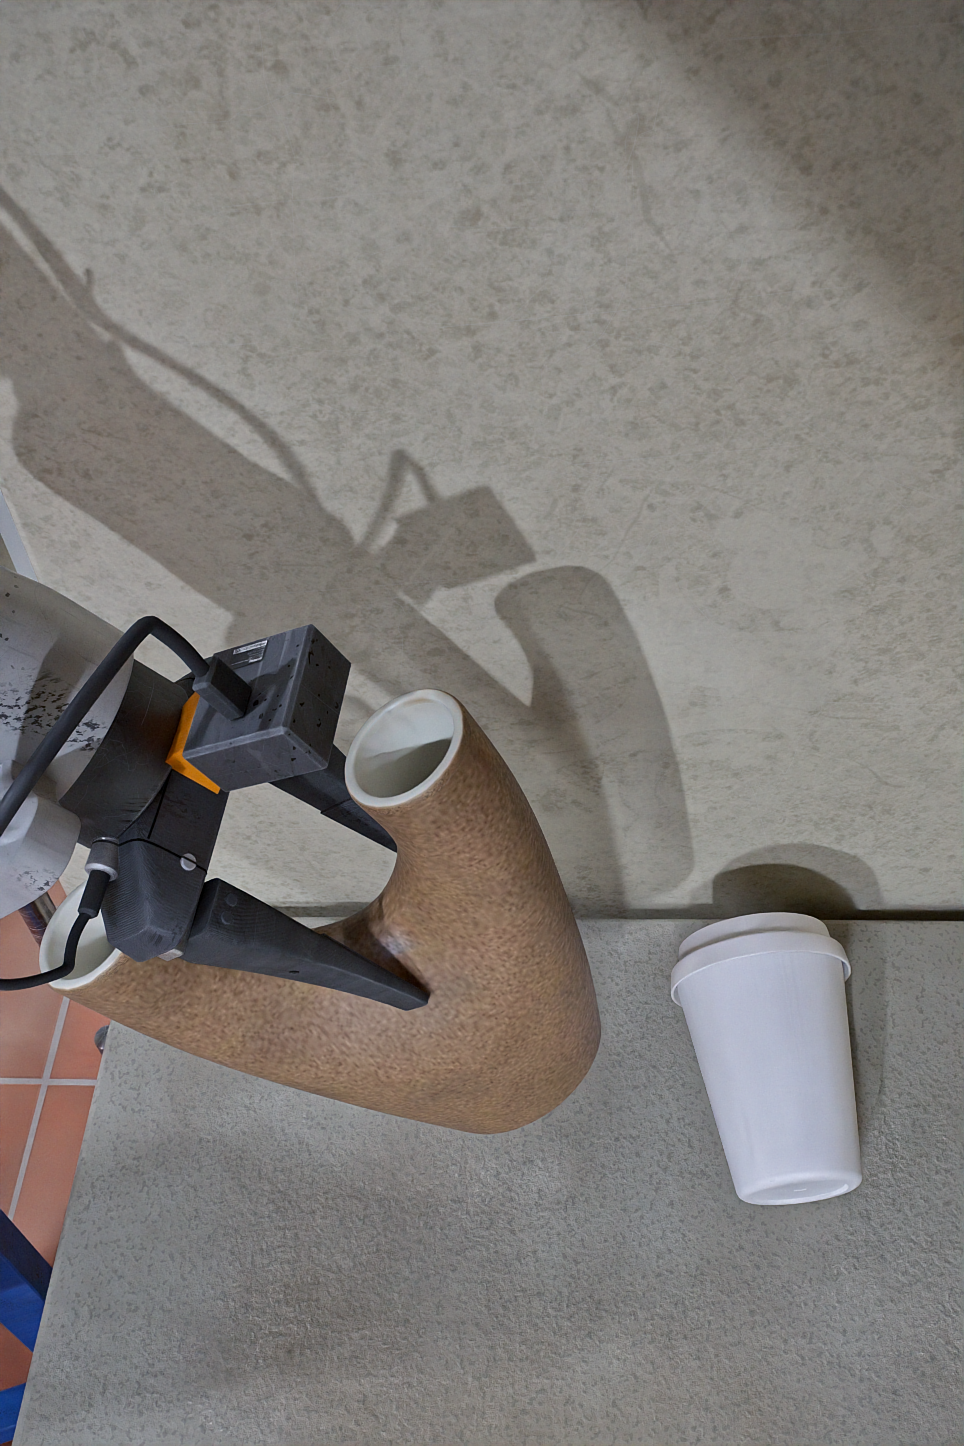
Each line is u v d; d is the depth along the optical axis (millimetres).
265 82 425
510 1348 623
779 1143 618
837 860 747
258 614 611
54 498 561
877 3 401
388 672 638
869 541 565
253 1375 620
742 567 579
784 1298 632
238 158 445
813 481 541
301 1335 630
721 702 647
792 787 697
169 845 440
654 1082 703
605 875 766
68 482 554
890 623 602
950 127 429
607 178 446
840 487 543
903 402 511
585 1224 658
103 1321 638
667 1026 724
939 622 601
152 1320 638
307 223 462
